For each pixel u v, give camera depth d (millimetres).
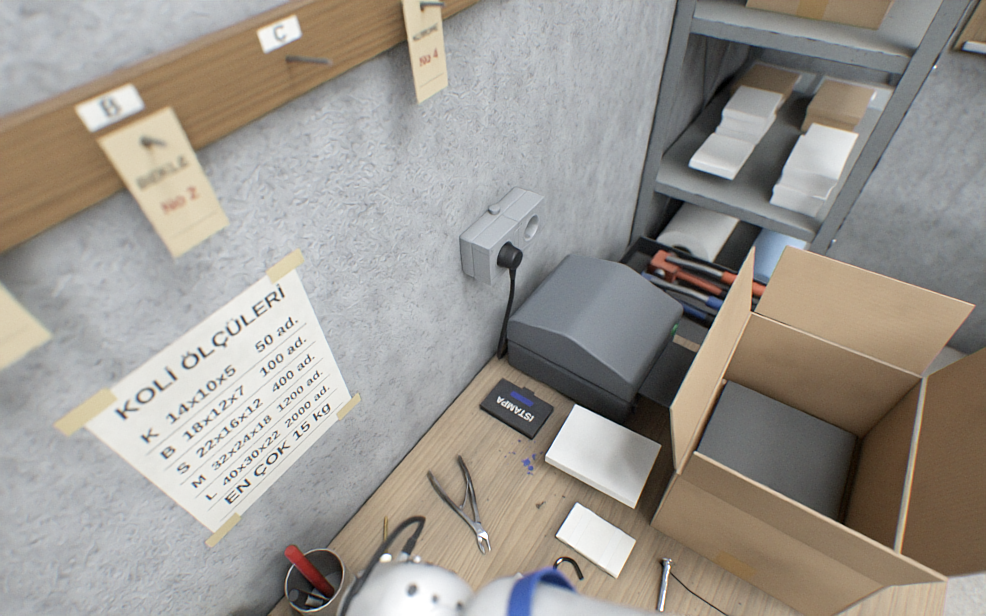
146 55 339
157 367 440
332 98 471
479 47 608
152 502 495
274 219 474
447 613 354
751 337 860
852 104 1396
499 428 915
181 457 501
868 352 764
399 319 708
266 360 538
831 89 1455
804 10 1011
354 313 624
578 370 870
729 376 945
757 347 867
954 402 652
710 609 718
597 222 1212
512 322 897
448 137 630
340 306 598
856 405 830
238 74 378
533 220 819
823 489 795
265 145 436
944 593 719
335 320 601
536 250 990
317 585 712
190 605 602
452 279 779
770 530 627
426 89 506
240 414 540
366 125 517
